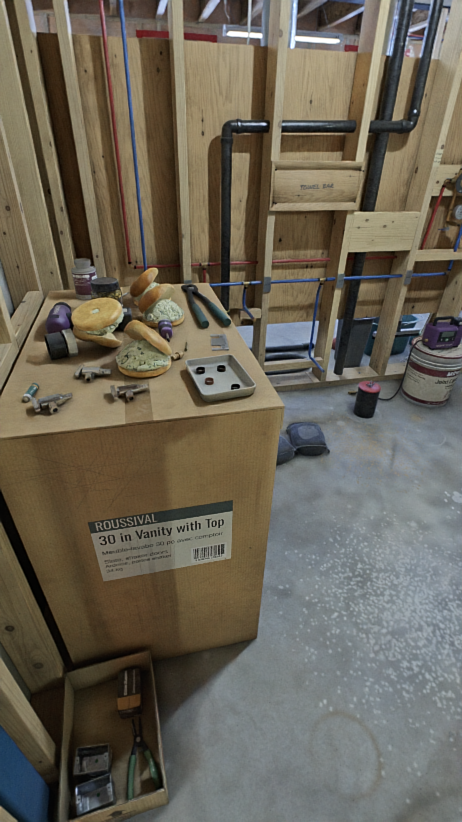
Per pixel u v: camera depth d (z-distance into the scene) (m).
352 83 1.782
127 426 0.705
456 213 2.056
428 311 2.537
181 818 0.894
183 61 1.509
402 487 1.781
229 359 0.888
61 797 0.844
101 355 0.920
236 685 1.120
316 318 2.389
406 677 1.142
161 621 1.061
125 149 1.734
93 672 1.072
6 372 0.883
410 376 2.322
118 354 0.857
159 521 0.852
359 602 1.330
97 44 1.531
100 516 0.807
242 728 1.036
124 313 1.010
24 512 0.759
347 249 2.053
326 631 1.249
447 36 1.740
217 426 0.748
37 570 0.853
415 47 5.142
